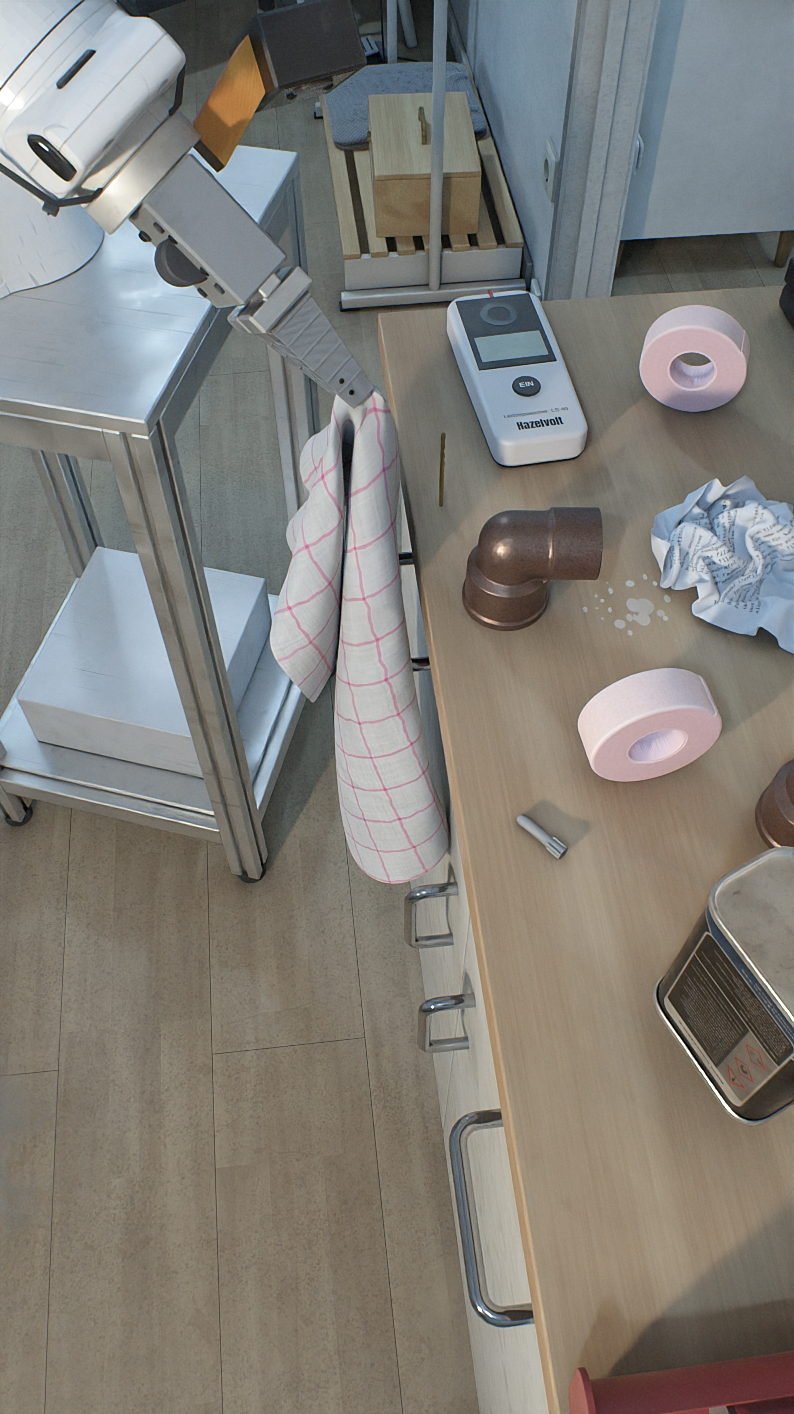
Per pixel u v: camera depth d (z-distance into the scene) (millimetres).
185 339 893
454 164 2081
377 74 2475
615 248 2013
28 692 1397
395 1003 1426
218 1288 1240
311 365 555
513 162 2292
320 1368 1195
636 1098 503
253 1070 1379
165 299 923
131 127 484
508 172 2354
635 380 777
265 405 2063
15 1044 1398
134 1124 1342
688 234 2188
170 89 2728
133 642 1440
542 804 588
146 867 1536
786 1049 399
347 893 1513
